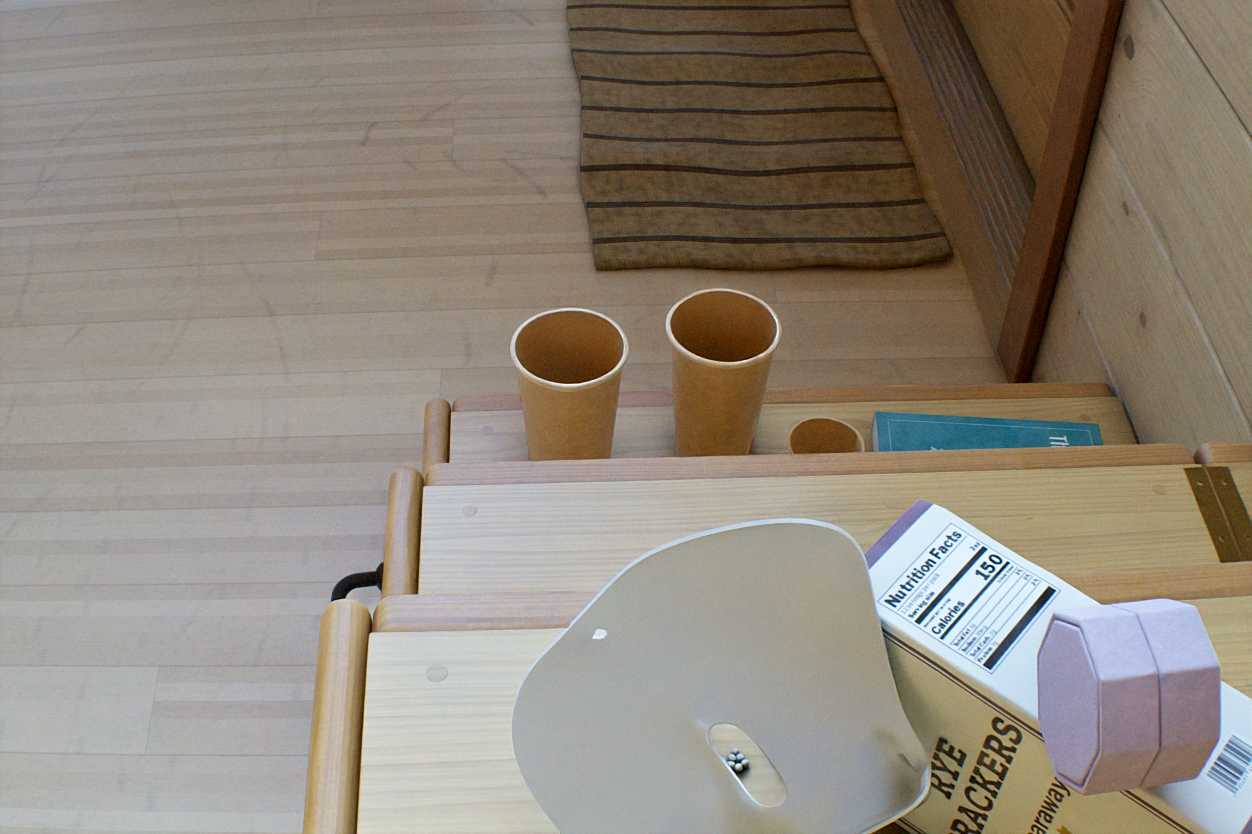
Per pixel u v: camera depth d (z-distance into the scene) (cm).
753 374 114.1
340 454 150.3
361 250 173.3
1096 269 134.0
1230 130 103.7
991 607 51.1
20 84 201.7
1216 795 45.4
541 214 177.9
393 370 158.9
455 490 95.7
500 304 166.4
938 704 51.1
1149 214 120.6
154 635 134.1
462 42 206.4
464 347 161.4
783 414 127.4
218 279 169.8
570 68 201.3
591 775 54.1
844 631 51.4
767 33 207.3
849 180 181.6
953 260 172.3
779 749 52.6
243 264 171.7
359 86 198.5
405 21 210.8
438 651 63.6
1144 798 45.9
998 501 94.9
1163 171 117.0
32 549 141.2
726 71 199.3
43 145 190.3
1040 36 175.0
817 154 184.9
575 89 197.5
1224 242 106.1
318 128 191.4
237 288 168.6
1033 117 180.0
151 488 146.9
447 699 61.8
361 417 154.0
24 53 207.9
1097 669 42.3
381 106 194.9
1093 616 43.8
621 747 54.0
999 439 122.2
